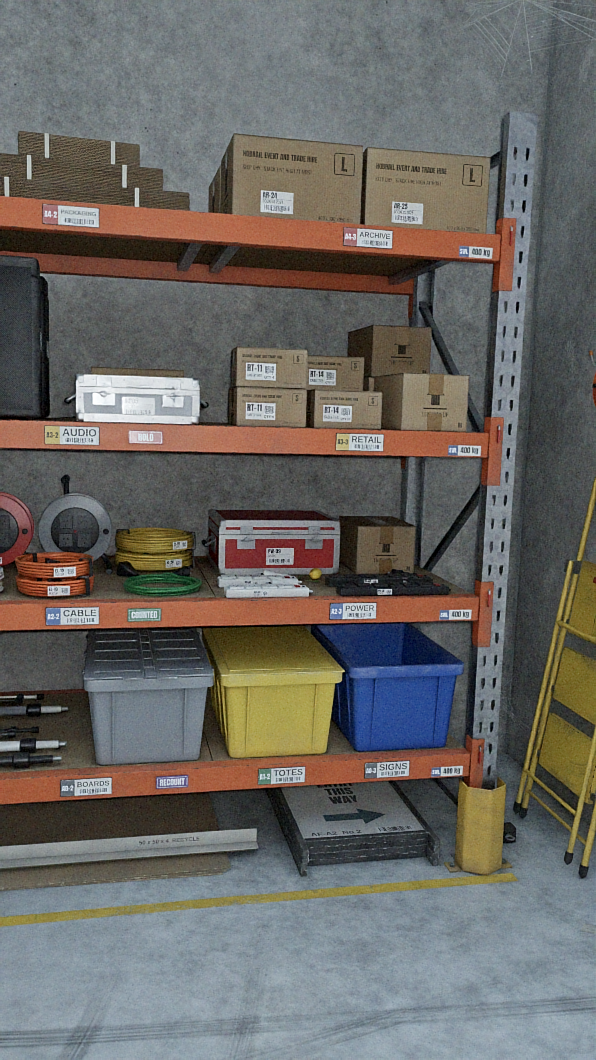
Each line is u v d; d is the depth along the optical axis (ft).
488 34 11.543
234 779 9.010
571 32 11.270
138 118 10.800
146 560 10.111
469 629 12.625
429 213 8.935
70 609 8.428
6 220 7.866
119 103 10.734
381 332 9.975
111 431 8.296
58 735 9.692
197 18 10.788
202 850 9.694
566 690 10.332
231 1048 6.837
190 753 9.062
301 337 11.568
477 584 9.358
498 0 11.511
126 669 8.961
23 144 8.603
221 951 8.048
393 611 9.123
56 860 9.396
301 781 9.153
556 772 10.259
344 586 9.106
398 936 8.361
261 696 9.089
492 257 8.833
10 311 8.068
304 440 8.688
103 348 11.074
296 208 8.655
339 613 8.993
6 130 10.518
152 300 11.119
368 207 8.822
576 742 9.965
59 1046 6.811
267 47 10.999
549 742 10.505
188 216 8.180
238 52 10.937
